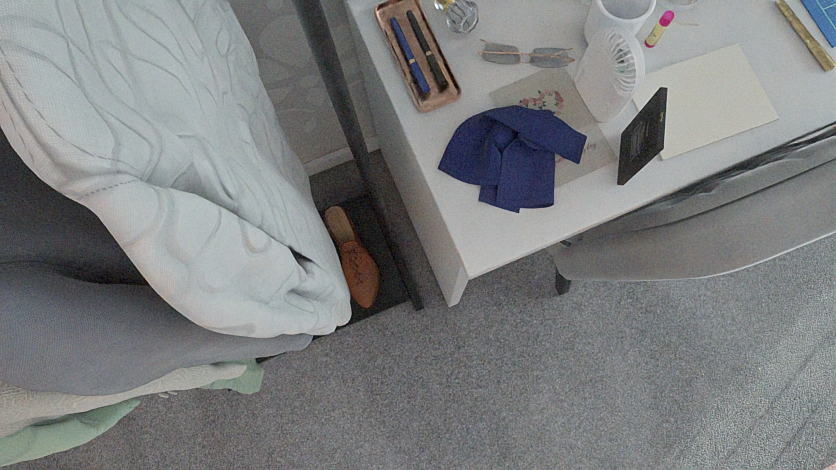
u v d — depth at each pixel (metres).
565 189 0.732
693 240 0.691
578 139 0.741
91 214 0.323
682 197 0.796
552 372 1.406
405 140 0.839
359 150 0.767
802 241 0.657
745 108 0.748
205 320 0.320
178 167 0.281
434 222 0.914
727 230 0.665
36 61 0.189
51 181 0.199
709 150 0.742
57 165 0.194
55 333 0.277
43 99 0.187
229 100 0.473
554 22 0.788
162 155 0.255
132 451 1.372
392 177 1.528
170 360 0.409
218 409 1.393
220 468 1.361
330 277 0.609
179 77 0.333
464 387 1.399
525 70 0.772
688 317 1.434
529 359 1.413
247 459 1.365
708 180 0.953
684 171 0.736
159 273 0.262
